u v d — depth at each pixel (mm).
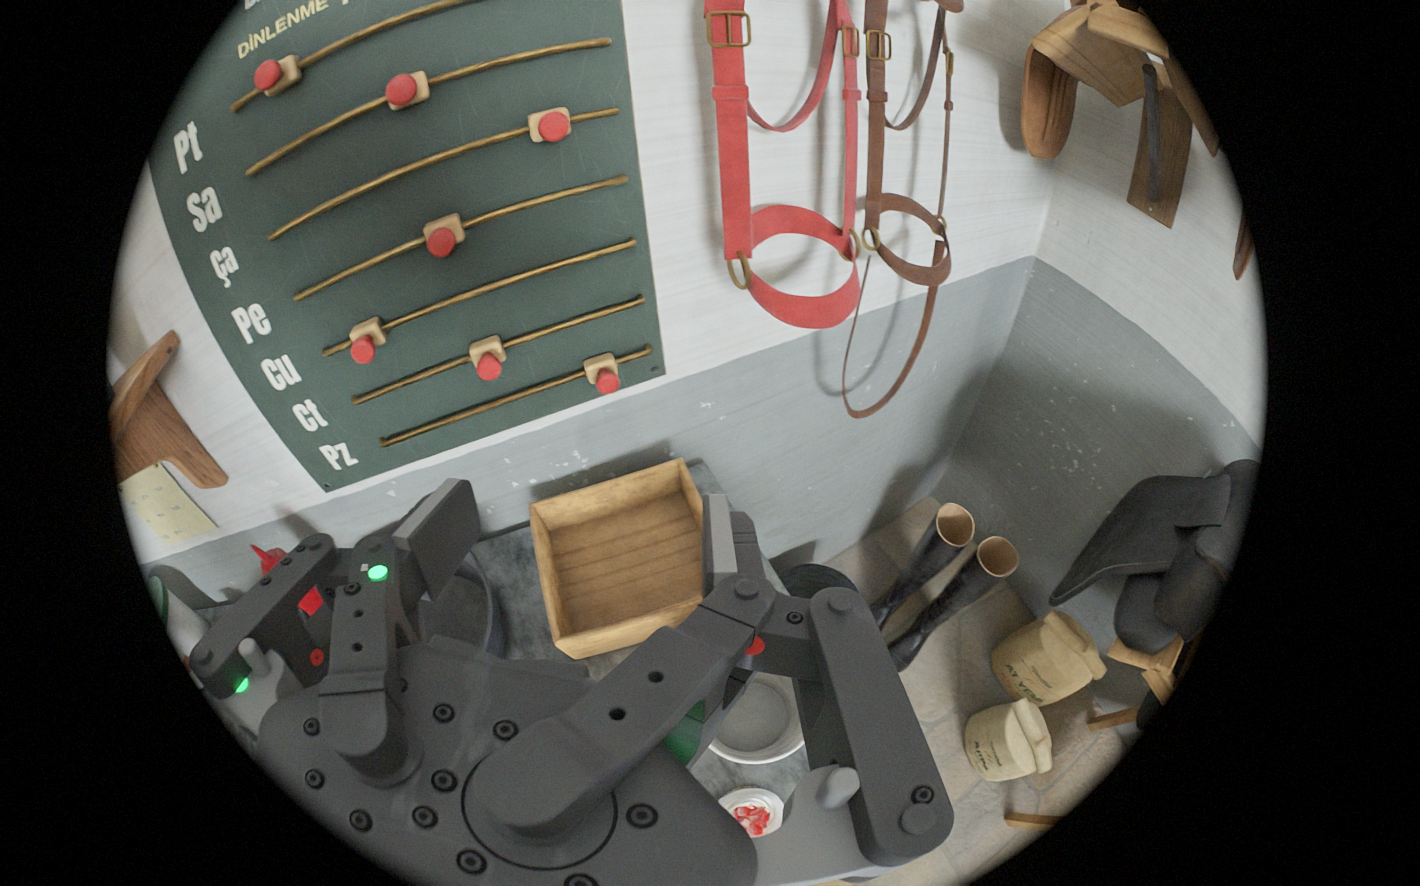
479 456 457
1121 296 559
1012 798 473
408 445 380
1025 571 964
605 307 395
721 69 272
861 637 63
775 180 413
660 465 520
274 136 171
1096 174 520
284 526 369
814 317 375
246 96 132
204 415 247
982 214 594
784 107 365
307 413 304
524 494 521
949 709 783
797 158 406
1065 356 751
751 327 518
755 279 371
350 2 145
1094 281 619
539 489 527
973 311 759
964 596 780
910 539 1250
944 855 410
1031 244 738
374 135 219
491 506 509
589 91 275
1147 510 439
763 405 616
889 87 388
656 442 566
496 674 55
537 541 444
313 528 395
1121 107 387
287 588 56
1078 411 739
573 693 53
